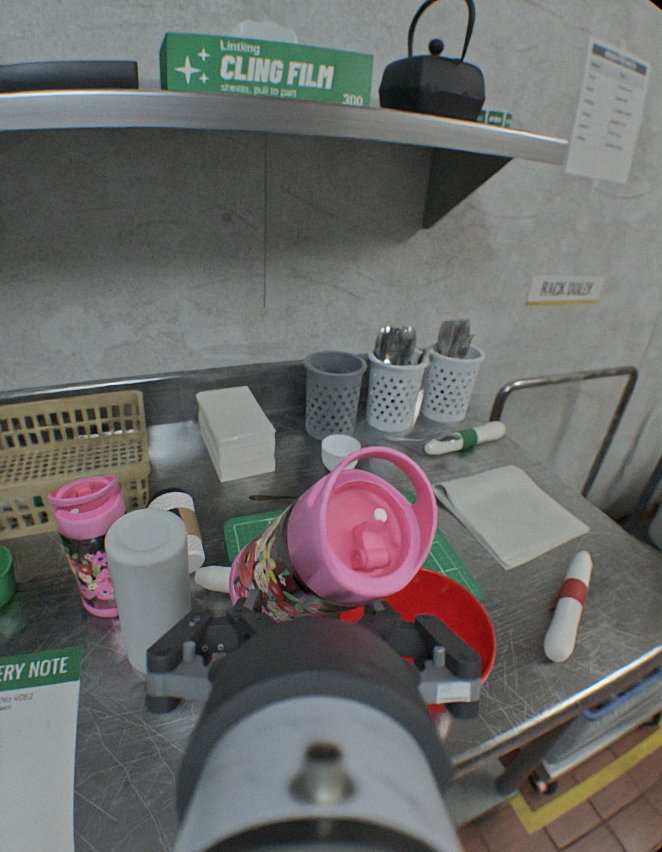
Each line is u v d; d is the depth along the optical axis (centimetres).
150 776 36.9
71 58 55.9
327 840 6.6
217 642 22.3
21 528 59.1
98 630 48.9
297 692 11.3
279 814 7.2
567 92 84.2
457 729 42.2
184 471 74.5
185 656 18.6
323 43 66.3
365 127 51.5
